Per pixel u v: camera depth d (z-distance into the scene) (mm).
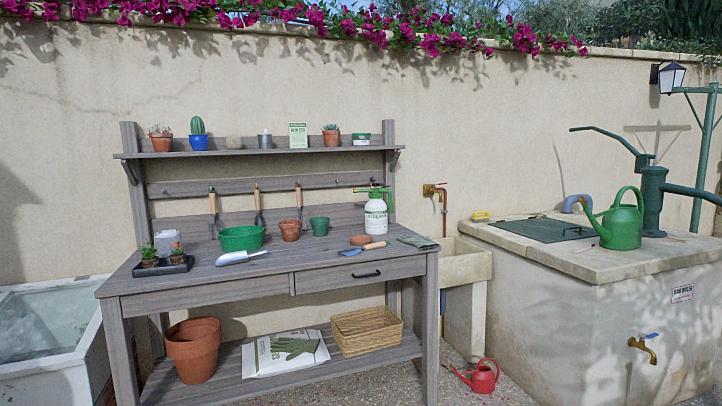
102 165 1712
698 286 1731
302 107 1972
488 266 2051
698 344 1809
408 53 2121
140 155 1576
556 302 1697
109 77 1667
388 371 2155
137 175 1701
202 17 1683
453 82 2247
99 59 1644
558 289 1680
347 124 2069
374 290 2297
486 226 2229
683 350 1775
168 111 1766
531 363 1887
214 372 1705
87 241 1741
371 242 1750
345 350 1798
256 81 1875
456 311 2293
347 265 1580
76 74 1625
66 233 1708
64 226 1701
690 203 3196
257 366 1674
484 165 2420
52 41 1579
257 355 1740
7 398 1259
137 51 1686
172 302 1368
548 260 1697
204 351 1596
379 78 2087
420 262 1700
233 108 1859
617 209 1705
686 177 3122
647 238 1884
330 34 1929
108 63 1657
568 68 2521
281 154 1975
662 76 2696
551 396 1774
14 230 1641
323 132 1896
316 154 2038
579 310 1580
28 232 1659
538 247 1781
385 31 2025
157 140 1630
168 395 1574
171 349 1568
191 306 1393
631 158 2865
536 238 1917
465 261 1992
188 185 1817
